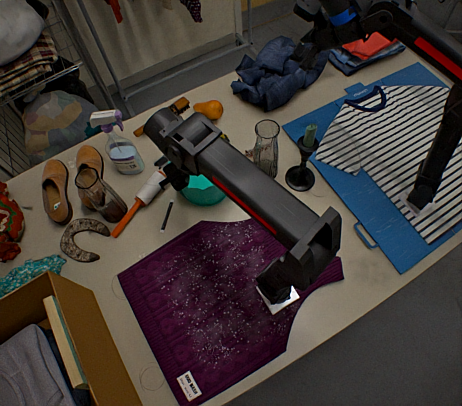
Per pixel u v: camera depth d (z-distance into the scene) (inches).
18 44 46.65
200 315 31.30
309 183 37.51
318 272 17.16
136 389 28.93
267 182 16.45
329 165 38.43
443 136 25.00
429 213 34.41
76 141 67.30
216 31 97.10
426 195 31.19
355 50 43.61
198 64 90.16
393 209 35.17
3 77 49.48
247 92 42.56
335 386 56.34
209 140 17.36
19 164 69.66
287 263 16.22
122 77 93.49
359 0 20.13
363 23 20.41
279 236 16.21
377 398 54.64
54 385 26.55
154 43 89.82
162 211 37.61
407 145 38.83
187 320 31.15
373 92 43.46
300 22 106.68
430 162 28.09
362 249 33.74
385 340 59.26
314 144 31.86
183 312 31.54
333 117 41.86
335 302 31.44
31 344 27.89
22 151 75.04
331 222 15.33
